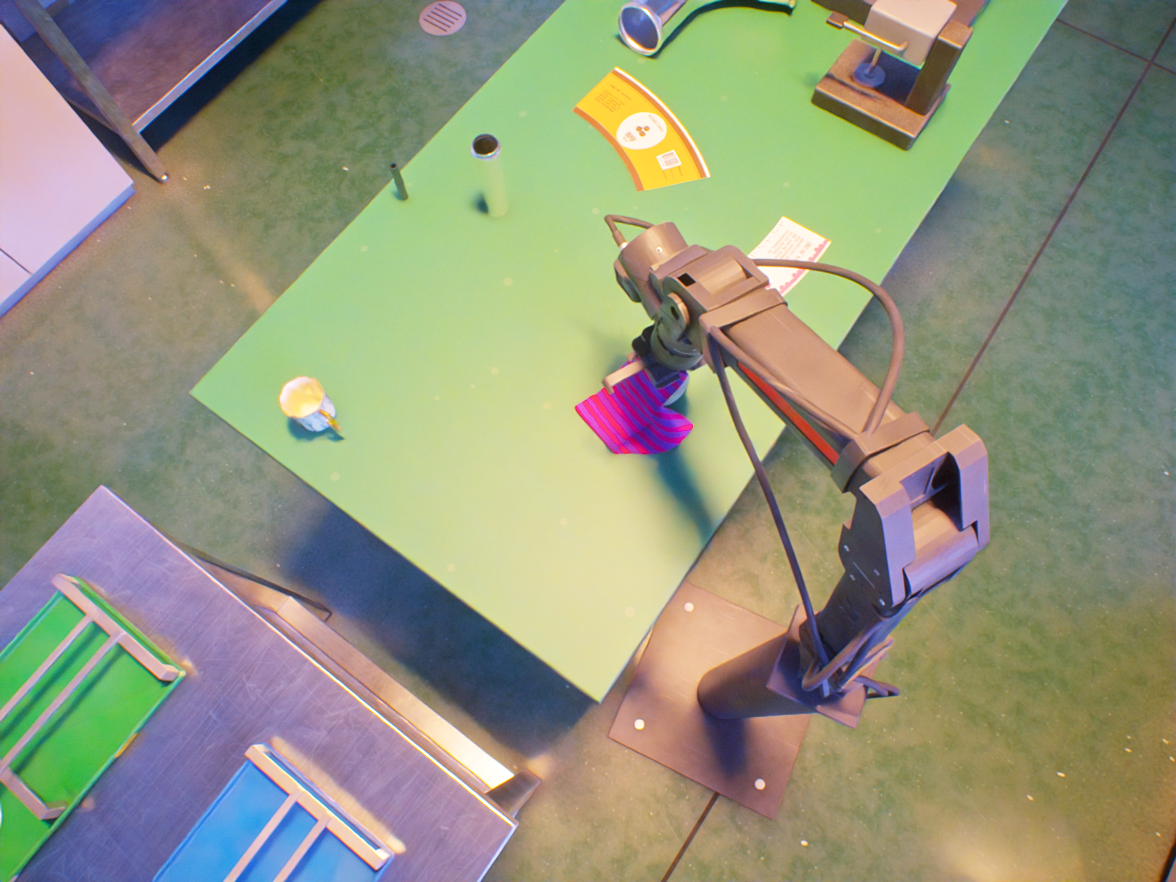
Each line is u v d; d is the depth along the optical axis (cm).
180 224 205.2
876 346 187.6
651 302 69.7
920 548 51.8
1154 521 170.8
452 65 222.4
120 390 188.3
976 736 156.3
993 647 162.3
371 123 215.6
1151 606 164.4
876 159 109.5
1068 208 200.3
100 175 193.7
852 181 108.2
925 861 148.6
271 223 204.6
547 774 155.8
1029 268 194.3
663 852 150.3
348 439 96.4
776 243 104.8
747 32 118.4
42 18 161.1
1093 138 208.1
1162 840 148.7
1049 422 179.7
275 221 204.7
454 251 105.7
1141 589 165.7
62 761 83.5
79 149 185.3
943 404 181.9
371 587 169.9
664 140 111.4
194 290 197.9
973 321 189.4
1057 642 162.3
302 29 228.9
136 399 187.4
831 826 151.2
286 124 216.3
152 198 208.5
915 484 50.5
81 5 207.3
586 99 114.4
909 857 148.9
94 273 200.5
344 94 219.6
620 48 117.9
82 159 187.3
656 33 118.4
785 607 166.3
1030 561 168.4
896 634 163.7
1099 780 152.8
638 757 156.5
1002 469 175.9
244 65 224.5
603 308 102.0
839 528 172.1
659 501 92.6
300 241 202.3
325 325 102.1
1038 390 182.6
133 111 193.6
